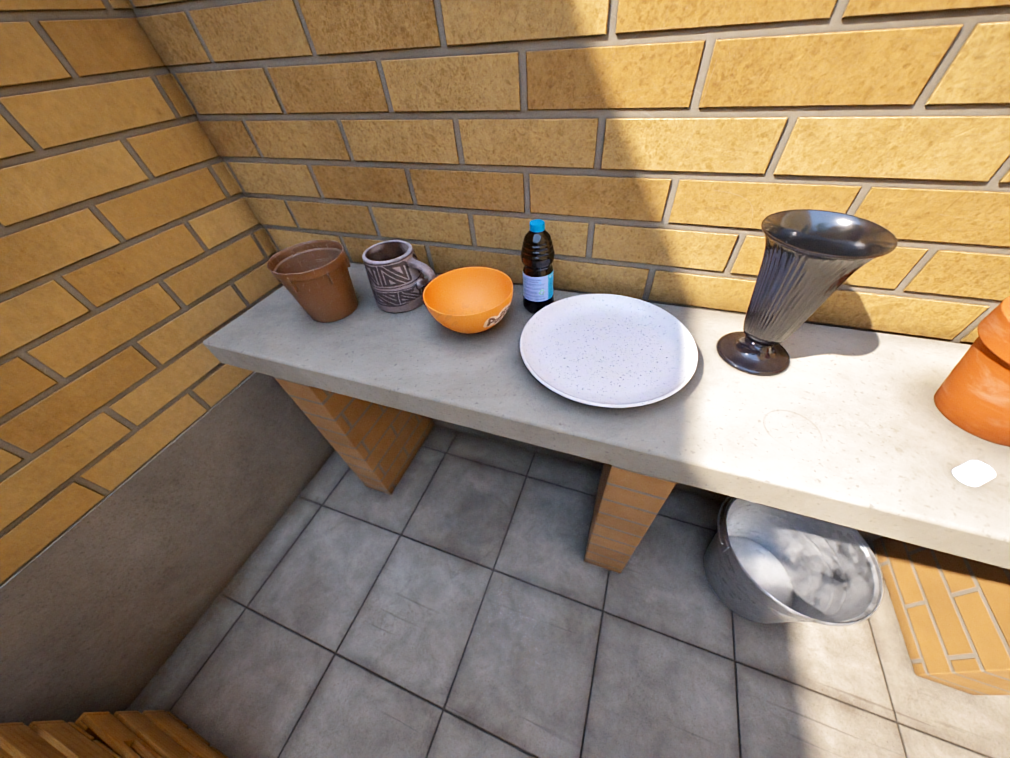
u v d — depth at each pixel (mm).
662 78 439
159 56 640
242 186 802
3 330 542
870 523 397
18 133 519
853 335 563
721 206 516
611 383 514
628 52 433
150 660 837
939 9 339
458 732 751
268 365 636
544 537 1018
